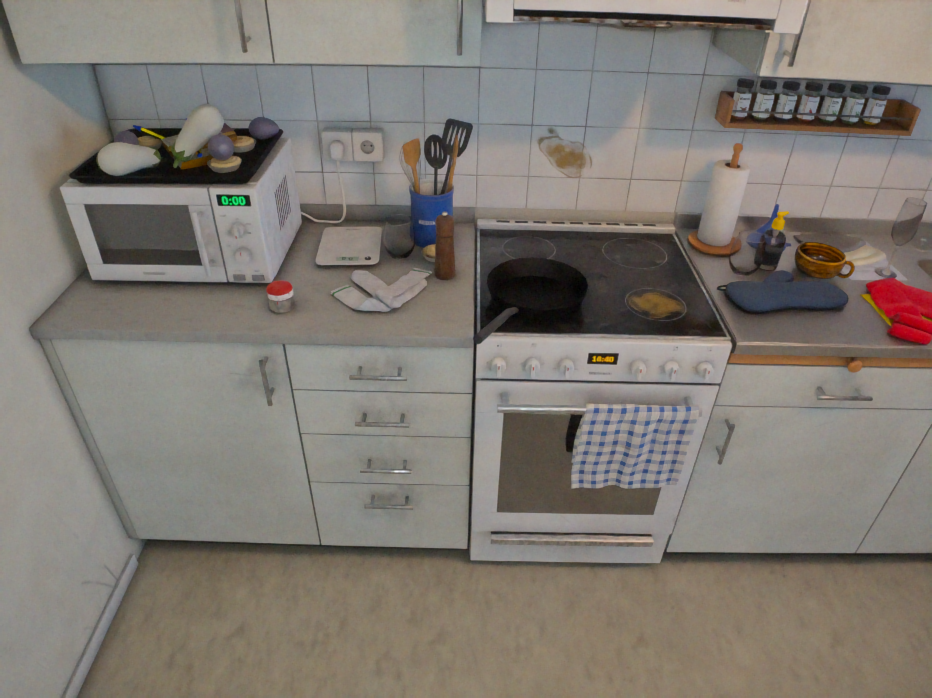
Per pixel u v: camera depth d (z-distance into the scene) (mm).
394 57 1393
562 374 1569
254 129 1719
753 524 1910
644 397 1603
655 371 1560
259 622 1885
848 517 1889
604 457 1635
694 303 1643
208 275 1592
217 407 1660
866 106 1730
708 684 1759
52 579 1606
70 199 1522
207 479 1821
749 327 1561
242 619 1891
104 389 1630
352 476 1805
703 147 1845
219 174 1558
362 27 1357
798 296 1636
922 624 1903
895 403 1626
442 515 1898
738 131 1816
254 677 1753
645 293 1677
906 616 1925
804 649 1841
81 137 1693
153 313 1562
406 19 1348
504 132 1829
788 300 1621
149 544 2093
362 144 1830
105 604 1856
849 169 1874
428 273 1716
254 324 1532
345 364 1573
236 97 1777
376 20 1349
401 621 1899
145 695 1702
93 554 1793
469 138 1788
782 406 1642
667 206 1953
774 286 1673
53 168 1580
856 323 1585
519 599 1965
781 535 1940
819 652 1834
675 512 1857
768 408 1640
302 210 1970
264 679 1749
